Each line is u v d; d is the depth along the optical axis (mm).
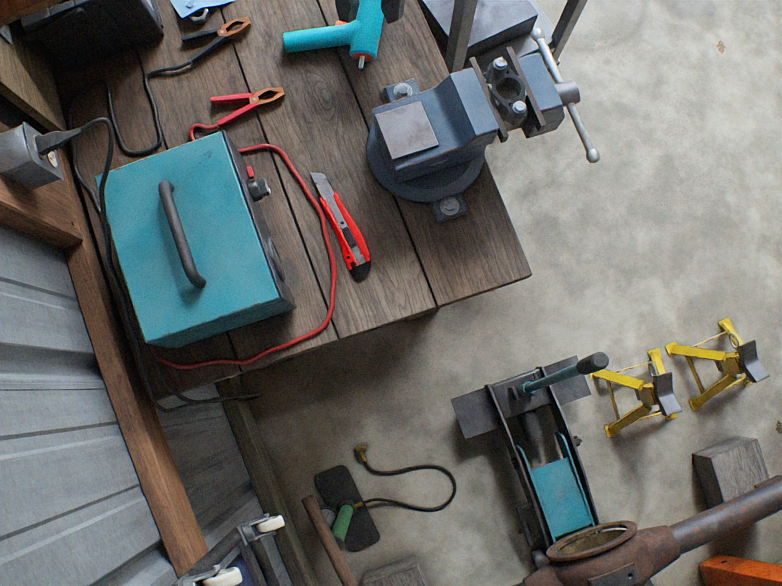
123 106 1247
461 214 1212
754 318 2103
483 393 1993
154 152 1237
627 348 2094
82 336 1151
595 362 1127
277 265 1075
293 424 2071
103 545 927
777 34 2211
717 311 2105
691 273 2119
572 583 1620
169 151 1067
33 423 874
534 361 2090
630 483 2048
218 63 1255
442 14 1875
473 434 1981
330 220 1216
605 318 2104
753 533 2027
